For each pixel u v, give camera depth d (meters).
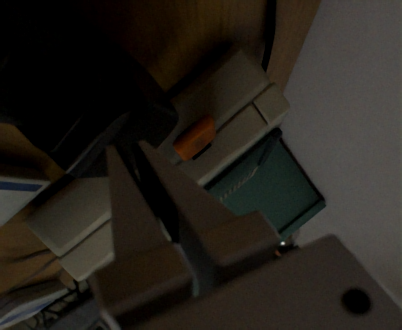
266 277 0.058
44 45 0.079
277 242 0.069
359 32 0.237
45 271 0.326
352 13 0.233
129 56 0.113
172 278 0.057
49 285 0.367
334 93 0.310
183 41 0.151
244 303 0.054
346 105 0.306
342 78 0.285
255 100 0.179
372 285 0.061
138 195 0.076
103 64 0.095
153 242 0.066
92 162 0.109
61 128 0.096
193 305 0.052
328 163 0.430
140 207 0.073
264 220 0.071
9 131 0.125
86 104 0.091
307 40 0.295
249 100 0.180
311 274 0.060
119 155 0.085
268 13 0.183
